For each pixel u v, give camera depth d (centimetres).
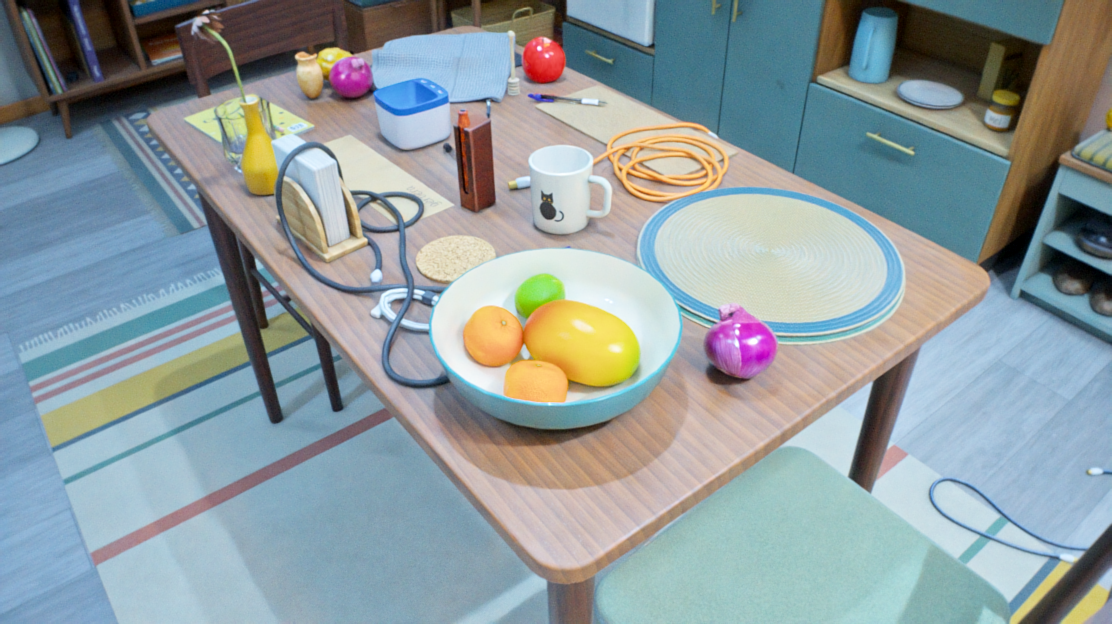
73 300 226.6
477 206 112.3
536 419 74.2
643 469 76.5
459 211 113.2
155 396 194.7
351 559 158.0
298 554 159.0
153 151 297.3
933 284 98.2
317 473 175.2
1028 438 178.8
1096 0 181.9
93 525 164.6
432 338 79.4
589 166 103.4
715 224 107.7
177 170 284.8
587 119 134.2
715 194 114.2
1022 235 232.4
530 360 80.9
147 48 325.4
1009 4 179.6
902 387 109.6
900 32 249.3
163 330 214.5
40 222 260.9
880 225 108.7
